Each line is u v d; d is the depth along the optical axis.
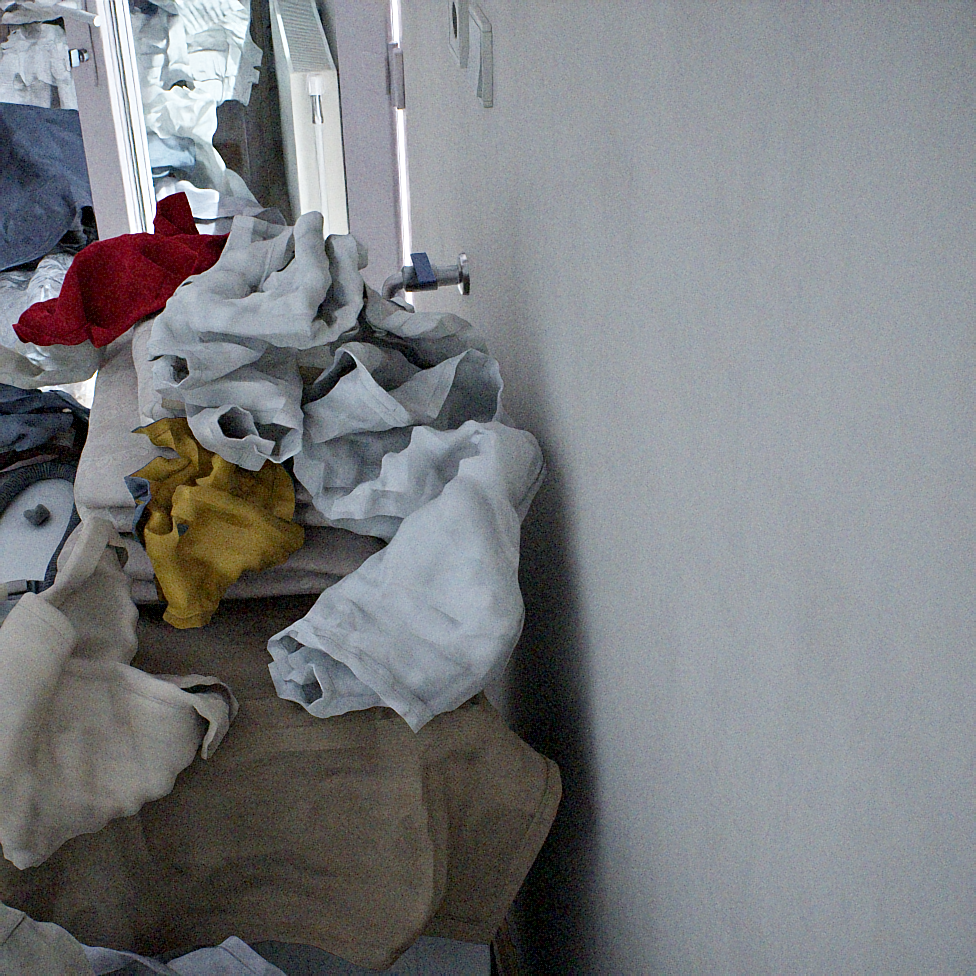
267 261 1.443
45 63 4.017
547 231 1.313
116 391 1.540
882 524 0.653
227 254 1.446
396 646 1.248
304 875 1.315
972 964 0.609
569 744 1.475
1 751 1.115
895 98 0.595
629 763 1.212
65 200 3.558
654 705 1.106
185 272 1.607
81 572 1.229
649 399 1.026
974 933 0.604
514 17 1.359
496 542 1.272
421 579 1.273
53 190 3.563
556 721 1.535
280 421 1.259
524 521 1.601
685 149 0.882
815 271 0.699
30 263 3.799
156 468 1.330
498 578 1.279
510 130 1.439
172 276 1.574
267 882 1.326
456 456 1.299
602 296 1.132
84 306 1.603
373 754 1.275
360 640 1.242
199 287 1.311
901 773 0.661
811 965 0.811
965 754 0.595
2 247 3.590
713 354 0.870
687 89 0.866
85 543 1.222
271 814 1.287
